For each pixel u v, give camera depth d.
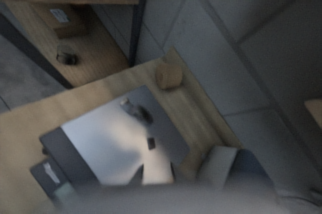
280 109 0.266
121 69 0.713
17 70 0.886
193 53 0.362
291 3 0.179
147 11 0.411
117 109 0.260
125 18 0.540
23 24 0.544
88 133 0.220
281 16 0.192
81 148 0.208
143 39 0.521
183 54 0.394
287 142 0.293
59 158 0.196
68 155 0.202
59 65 0.561
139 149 0.255
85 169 0.207
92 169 0.206
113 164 0.223
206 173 0.328
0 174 0.186
